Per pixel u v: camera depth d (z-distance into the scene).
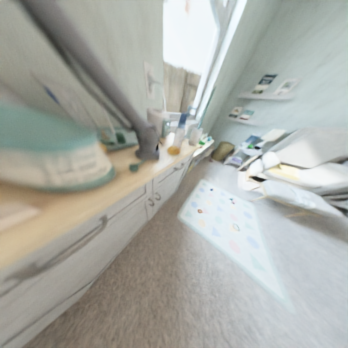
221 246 0.931
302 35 1.503
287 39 1.539
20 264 0.196
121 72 0.456
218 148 2.240
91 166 0.183
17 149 0.127
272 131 1.777
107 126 0.498
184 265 0.782
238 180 1.929
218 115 2.147
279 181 1.659
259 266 0.915
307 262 1.071
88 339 0.595
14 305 0.249
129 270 0.713
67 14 0.167
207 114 1.564
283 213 1.480
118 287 0.671
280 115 1.778
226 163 2.458
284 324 0.774
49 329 0.603
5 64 0.322
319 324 0.832
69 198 0.199
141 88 0.538
